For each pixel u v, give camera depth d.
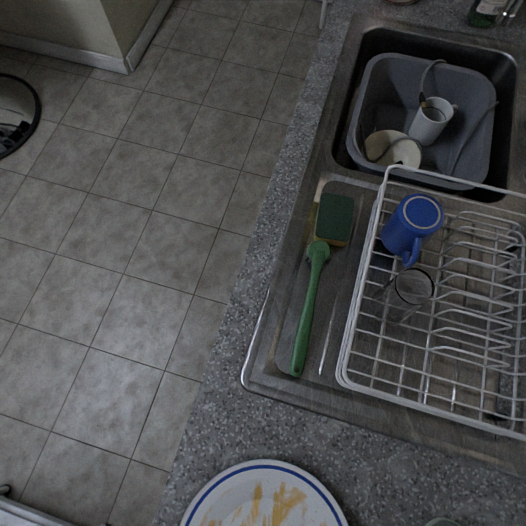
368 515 0.568
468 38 0.921
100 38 1.903
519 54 0.903
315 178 0.776
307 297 0.658
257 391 0.626
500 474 0.588
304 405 0.619
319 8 2.265
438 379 0.642
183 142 1.910
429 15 0.952
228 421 0.613
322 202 0.725
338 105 0.844
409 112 1.052
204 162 1.868
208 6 2.266
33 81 2.049
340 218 0.712
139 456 1.403
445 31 0.927
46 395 1.478
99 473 1.383
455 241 0.734
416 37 0.933
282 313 0.676
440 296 0.641
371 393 0.560
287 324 0.674
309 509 0.559
